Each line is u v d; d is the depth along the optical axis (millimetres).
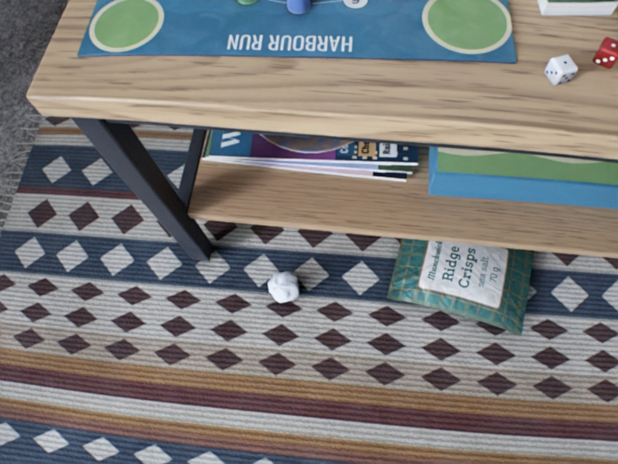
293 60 368
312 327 721
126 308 745
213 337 722
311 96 354
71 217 809
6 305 755
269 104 353
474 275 702
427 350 702
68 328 737
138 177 508
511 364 690
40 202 823
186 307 742
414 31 370
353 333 716
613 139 332
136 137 482
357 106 349
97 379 706
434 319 719
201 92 360
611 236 597
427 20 374
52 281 767
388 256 759
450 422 664
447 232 608
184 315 737
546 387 675
